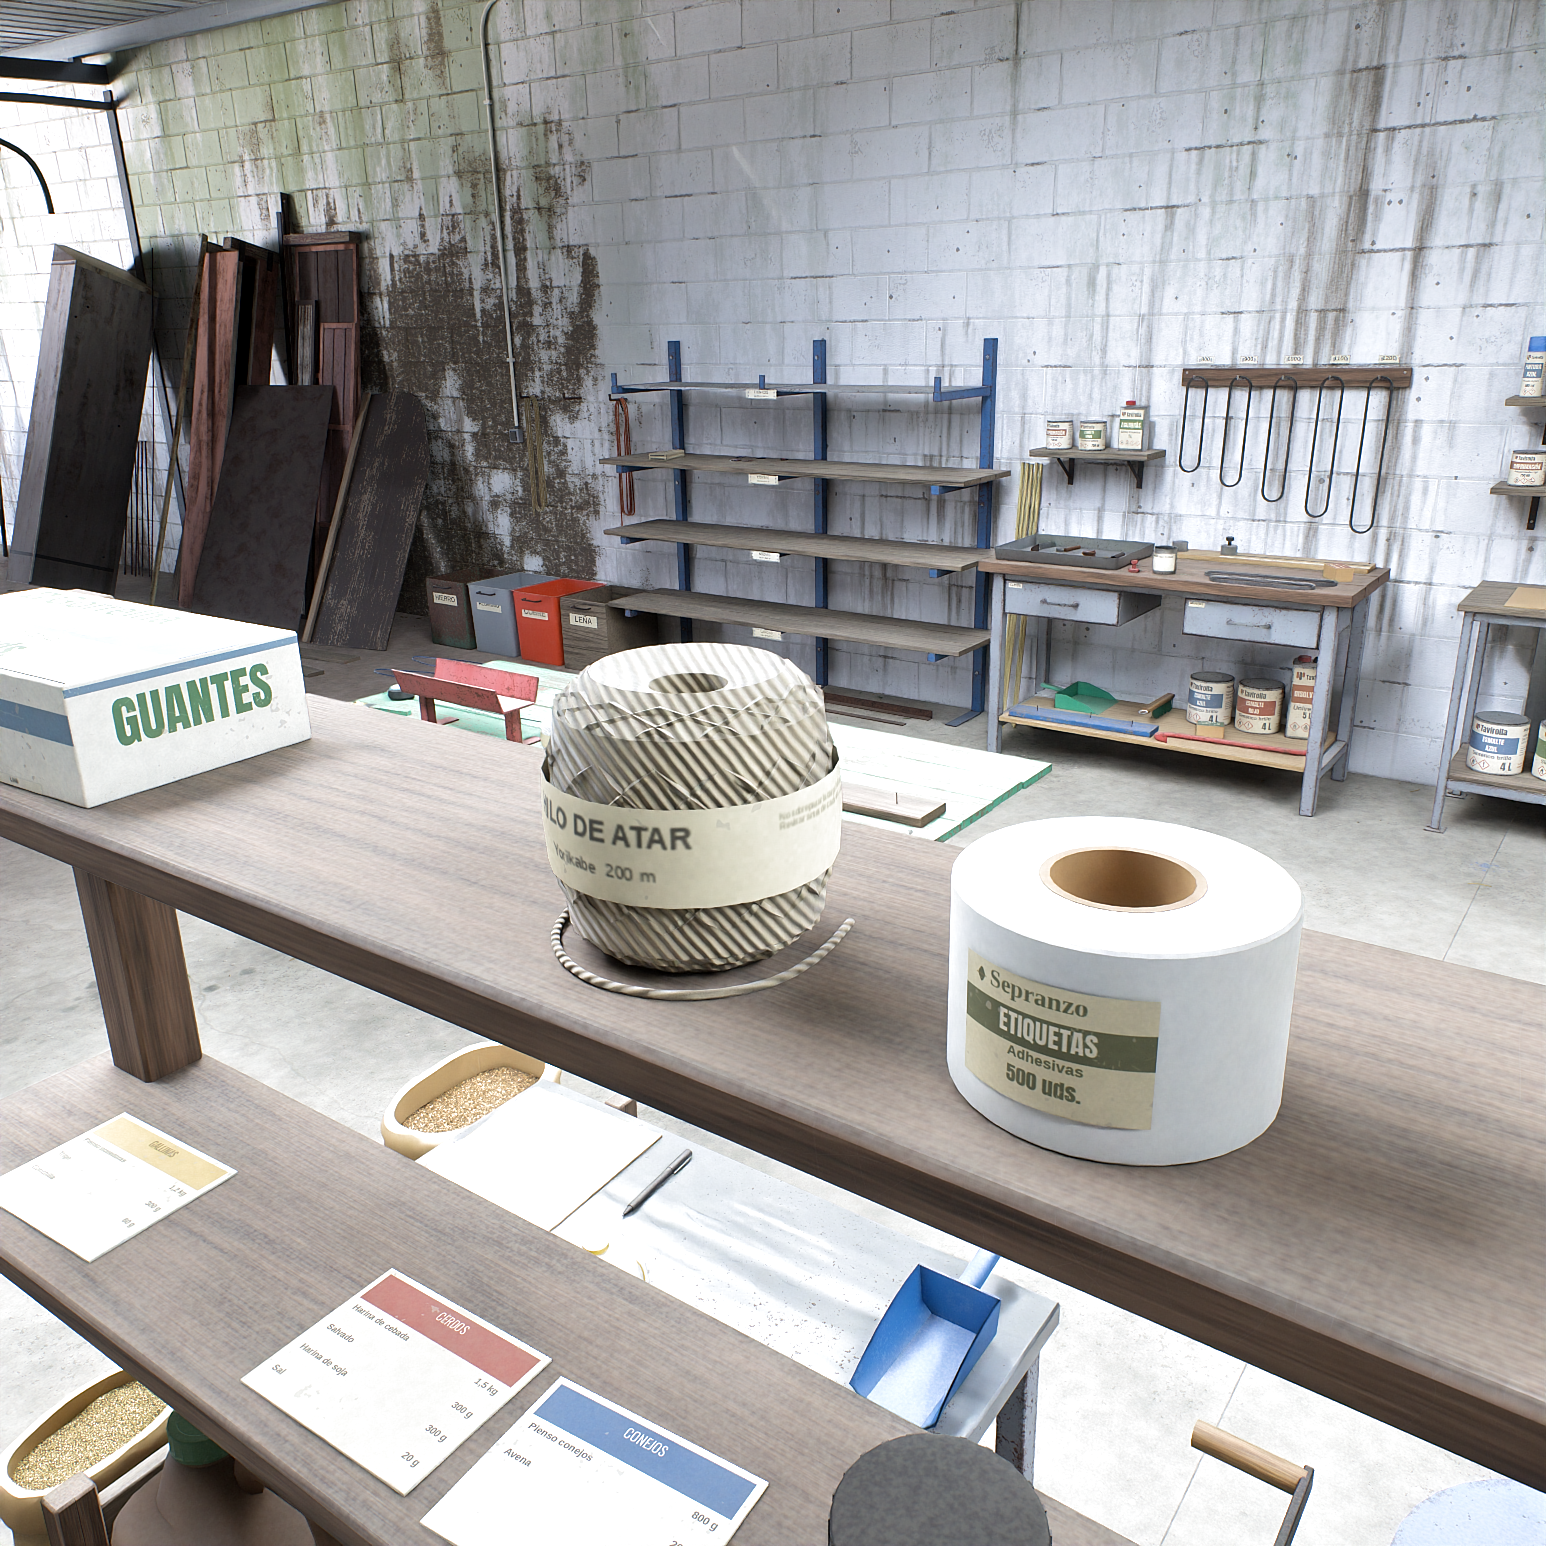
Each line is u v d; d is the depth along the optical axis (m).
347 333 8.059
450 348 7.747
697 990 0.428
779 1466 0.640
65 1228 0.818
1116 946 0.326
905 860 0.535
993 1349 1.372
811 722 0.429
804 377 6.380
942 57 5.553
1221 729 5.220
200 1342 0.726
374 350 8.140
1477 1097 0.369
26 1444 1.664
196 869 0.540
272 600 8.055
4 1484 1.597
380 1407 0.677
